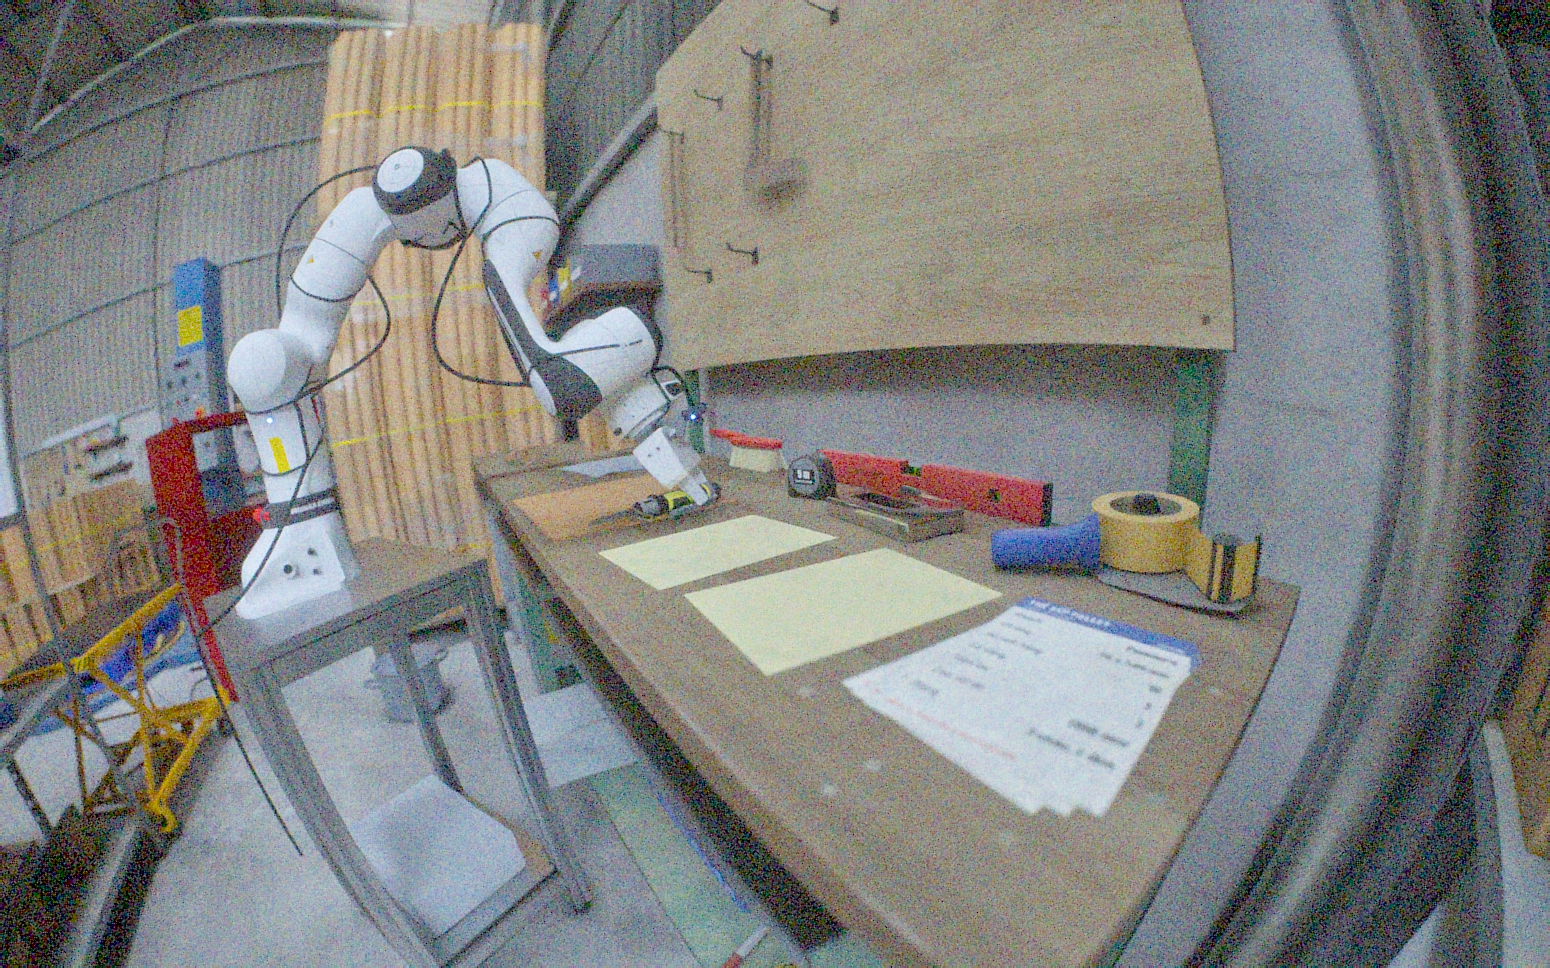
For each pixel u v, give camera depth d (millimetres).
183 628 2272
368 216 567
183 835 932
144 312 3146
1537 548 143
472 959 721
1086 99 415
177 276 1607
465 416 2069
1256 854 490
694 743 309
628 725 440
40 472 2564
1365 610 367
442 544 2135
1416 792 298
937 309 696
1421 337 226
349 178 1513
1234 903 512
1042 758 247
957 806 227
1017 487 644
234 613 580
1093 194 460
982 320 641
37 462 2527
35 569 559
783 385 1199
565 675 1964
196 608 1543
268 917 789
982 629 388
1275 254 371
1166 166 379
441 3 3475
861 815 230
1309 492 411
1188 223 386
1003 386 741
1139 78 355
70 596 1341
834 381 1054
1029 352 688
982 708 295
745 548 618
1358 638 376
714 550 618
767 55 804
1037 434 713
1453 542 225
